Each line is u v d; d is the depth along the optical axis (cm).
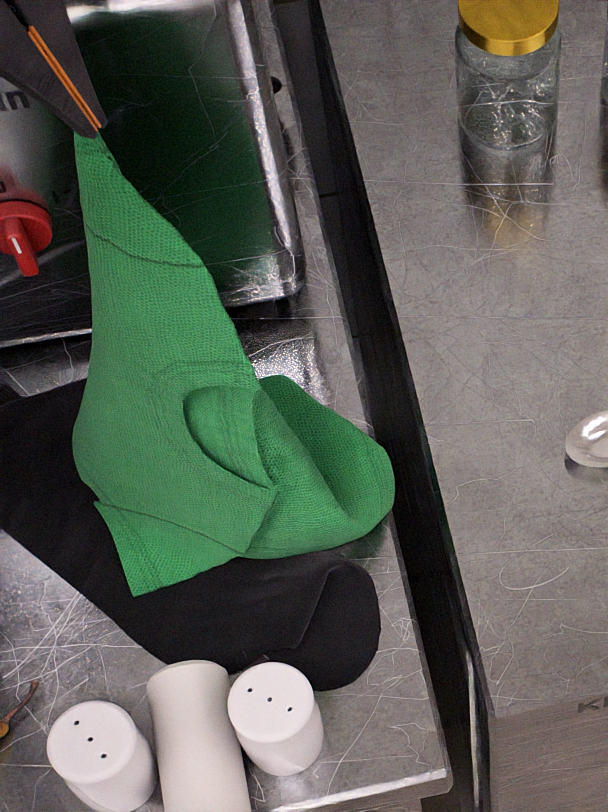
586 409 103.8
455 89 114.6
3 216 88.1
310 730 88.5
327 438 100.5
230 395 81.9
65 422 101.5
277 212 95.0
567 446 101.3
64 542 98.1
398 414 123.9
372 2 117.7
